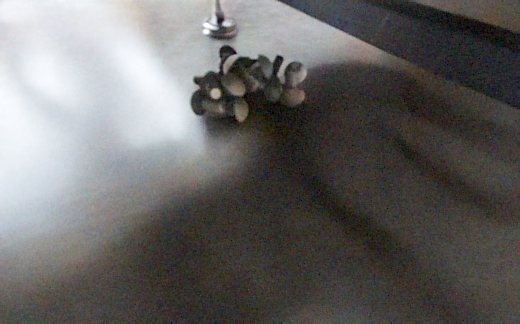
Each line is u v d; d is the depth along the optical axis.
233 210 0.173
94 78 0.279
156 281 0.142
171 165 0.198
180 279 0.143
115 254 0.151
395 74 0.303
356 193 0.185
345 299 0.138
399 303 0.138
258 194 0.183
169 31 0.370
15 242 0.156
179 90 0.268
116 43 0.338
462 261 0.155
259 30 0.382
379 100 0.266
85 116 0.236
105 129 0.225
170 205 0.174
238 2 0.465
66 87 0.266
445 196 0.186
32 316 0.131
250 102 0.257
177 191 0.182
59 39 0.338
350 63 0.319
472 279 0.148
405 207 0.178
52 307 0.134
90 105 0.247
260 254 0.153
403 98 0.269
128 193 0.180
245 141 0.219
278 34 0.374
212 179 0.190
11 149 0.206
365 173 0.198
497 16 0.435
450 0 0.488
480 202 0.183
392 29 0.150
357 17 0.165
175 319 0.130
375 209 0.177
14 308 0.133
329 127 0.234
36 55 0.307
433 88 0.284
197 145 0.214
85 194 0.179
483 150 0.219
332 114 0.247
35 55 0.307
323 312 0.134
